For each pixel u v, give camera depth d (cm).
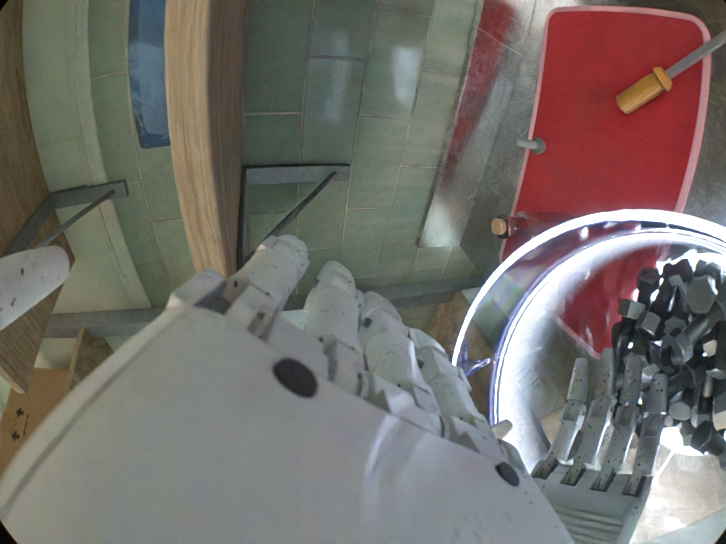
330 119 39.0
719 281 13.9
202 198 15.6
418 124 42.7
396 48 34.3
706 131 15.2
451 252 63.1
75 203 32.3
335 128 40.0
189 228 16.5
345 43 32.5
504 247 47.0
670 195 20.6
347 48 33.0
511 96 40.8
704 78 13.2
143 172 35.0
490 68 37.1
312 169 42.2
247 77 32.0
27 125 21.9
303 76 34.1
